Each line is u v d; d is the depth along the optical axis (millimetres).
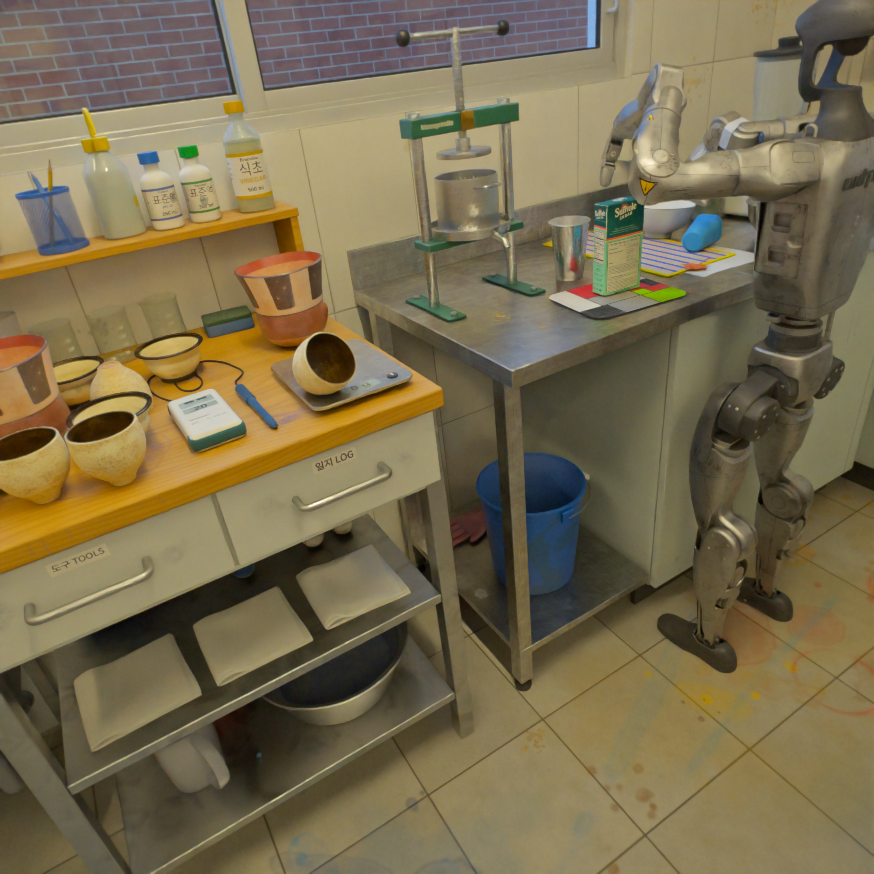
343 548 1331
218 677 1059
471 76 1493
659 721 1399
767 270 1093
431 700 1319
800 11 1907
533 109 1570
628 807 1250
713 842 1181
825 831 1177
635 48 1655
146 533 834
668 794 1263
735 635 1575
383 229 1488
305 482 930
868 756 1287
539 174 1652
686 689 1460
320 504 911
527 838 1221
